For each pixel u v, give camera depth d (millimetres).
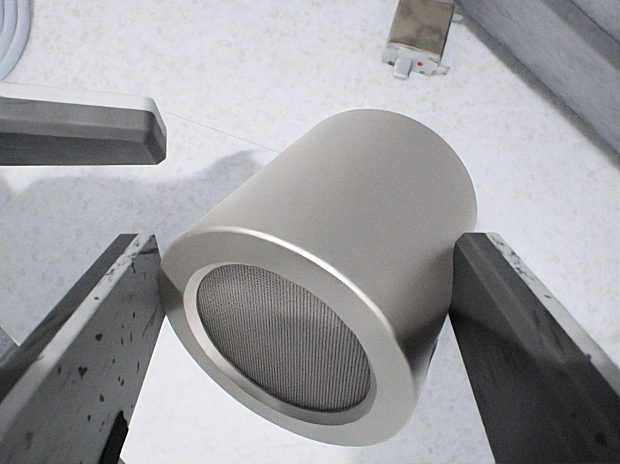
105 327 72
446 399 339
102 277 78
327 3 380
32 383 55
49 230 343
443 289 89
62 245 342
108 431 73
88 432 66
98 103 84
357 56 374
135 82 362
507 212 361
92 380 68
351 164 92
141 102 86
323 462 329
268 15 376
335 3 380
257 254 75
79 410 64
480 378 81
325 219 76
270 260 74
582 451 50
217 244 78
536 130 372
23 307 334
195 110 361
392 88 372
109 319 74
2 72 359
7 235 341
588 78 340
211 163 356
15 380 55
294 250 70
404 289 76
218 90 365
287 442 330
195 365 334
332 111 367
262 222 74
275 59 371
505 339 70
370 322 71
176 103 362
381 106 369
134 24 369
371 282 71
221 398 332
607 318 353
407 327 73
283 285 81
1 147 89
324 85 369
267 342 94
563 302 353
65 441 60
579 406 53
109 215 347
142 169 353
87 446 66
